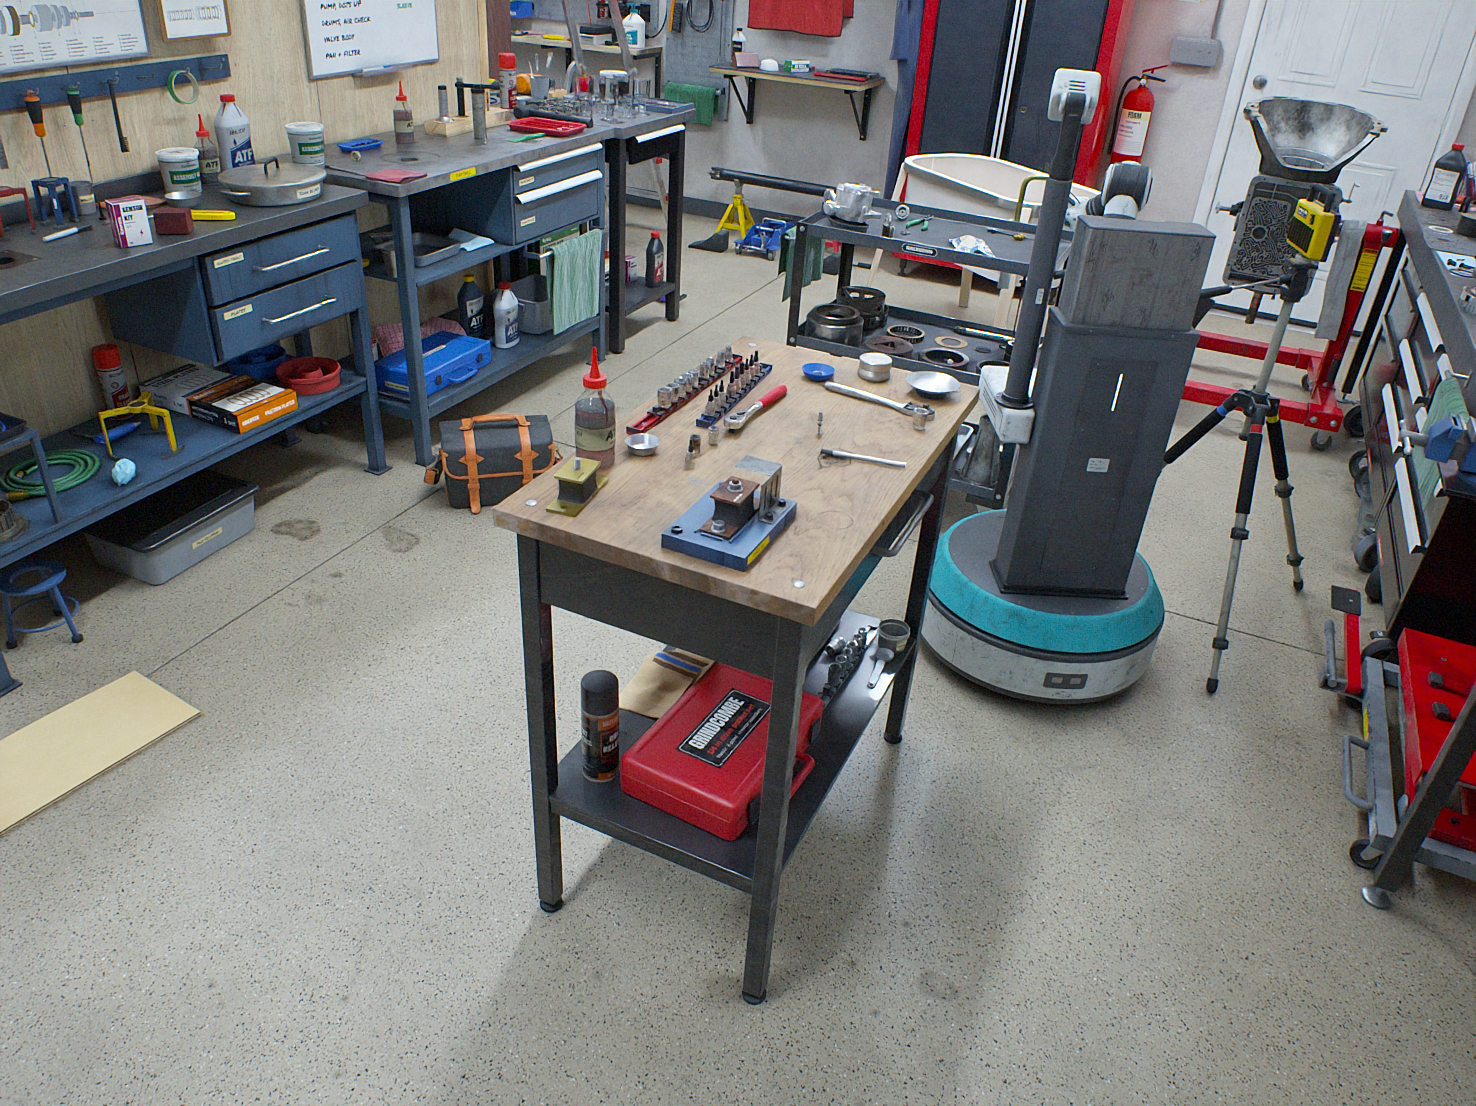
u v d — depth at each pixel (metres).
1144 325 2.197
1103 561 2.483
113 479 2.599
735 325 4.765
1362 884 2.137
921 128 5.150
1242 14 4.746
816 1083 1.712
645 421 1.792
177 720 2.334
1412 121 4.649
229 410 2.842
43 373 2.739
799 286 3.080
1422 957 1.984
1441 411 2.255
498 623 2.741
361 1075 1.674
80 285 2.266
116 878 1.971
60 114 2.586
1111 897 2.079
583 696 1.767
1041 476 2.366
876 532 1.546
